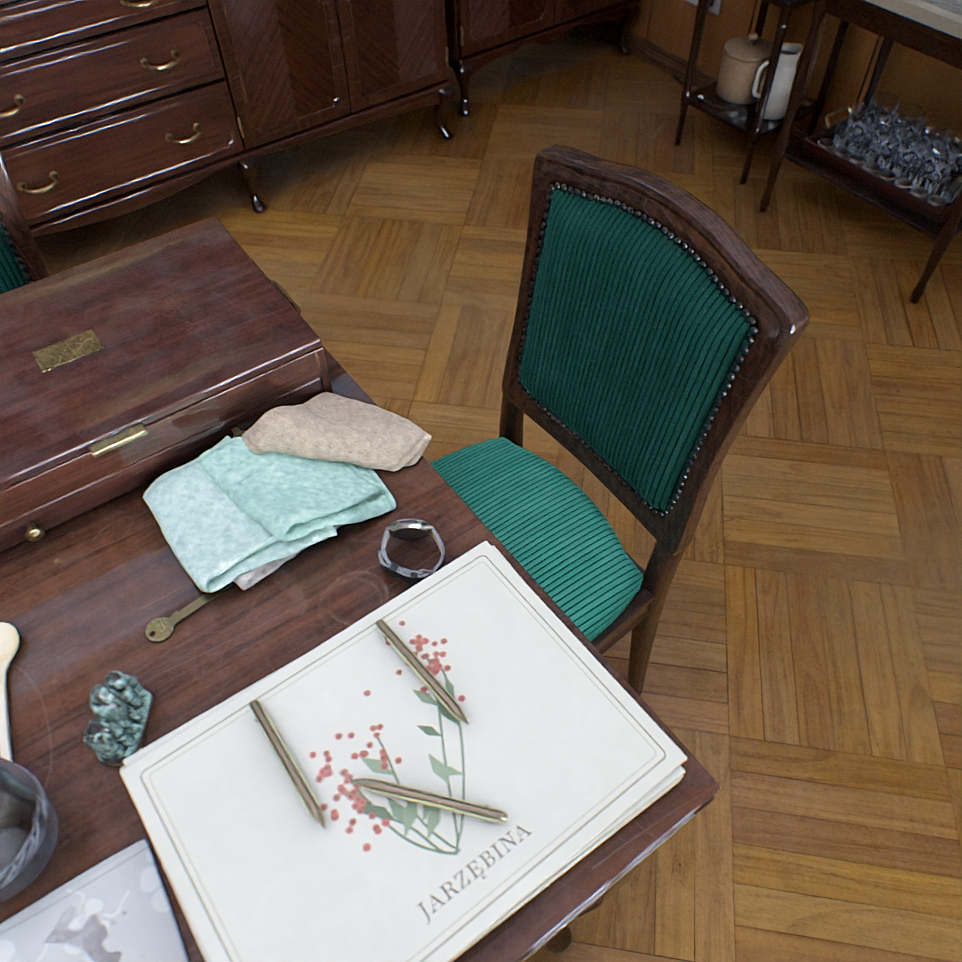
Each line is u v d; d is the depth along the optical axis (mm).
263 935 637
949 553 1803
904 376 2147
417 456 976
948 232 2141
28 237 1210
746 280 917
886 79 2549
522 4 2857
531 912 676
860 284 2384
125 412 896
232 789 707
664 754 720
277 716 747
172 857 673
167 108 2271
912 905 1371
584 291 1103
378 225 2600
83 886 688
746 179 2703
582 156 1073
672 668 1643
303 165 2826
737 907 1373
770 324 904
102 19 2045
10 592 875
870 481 1931
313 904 650
